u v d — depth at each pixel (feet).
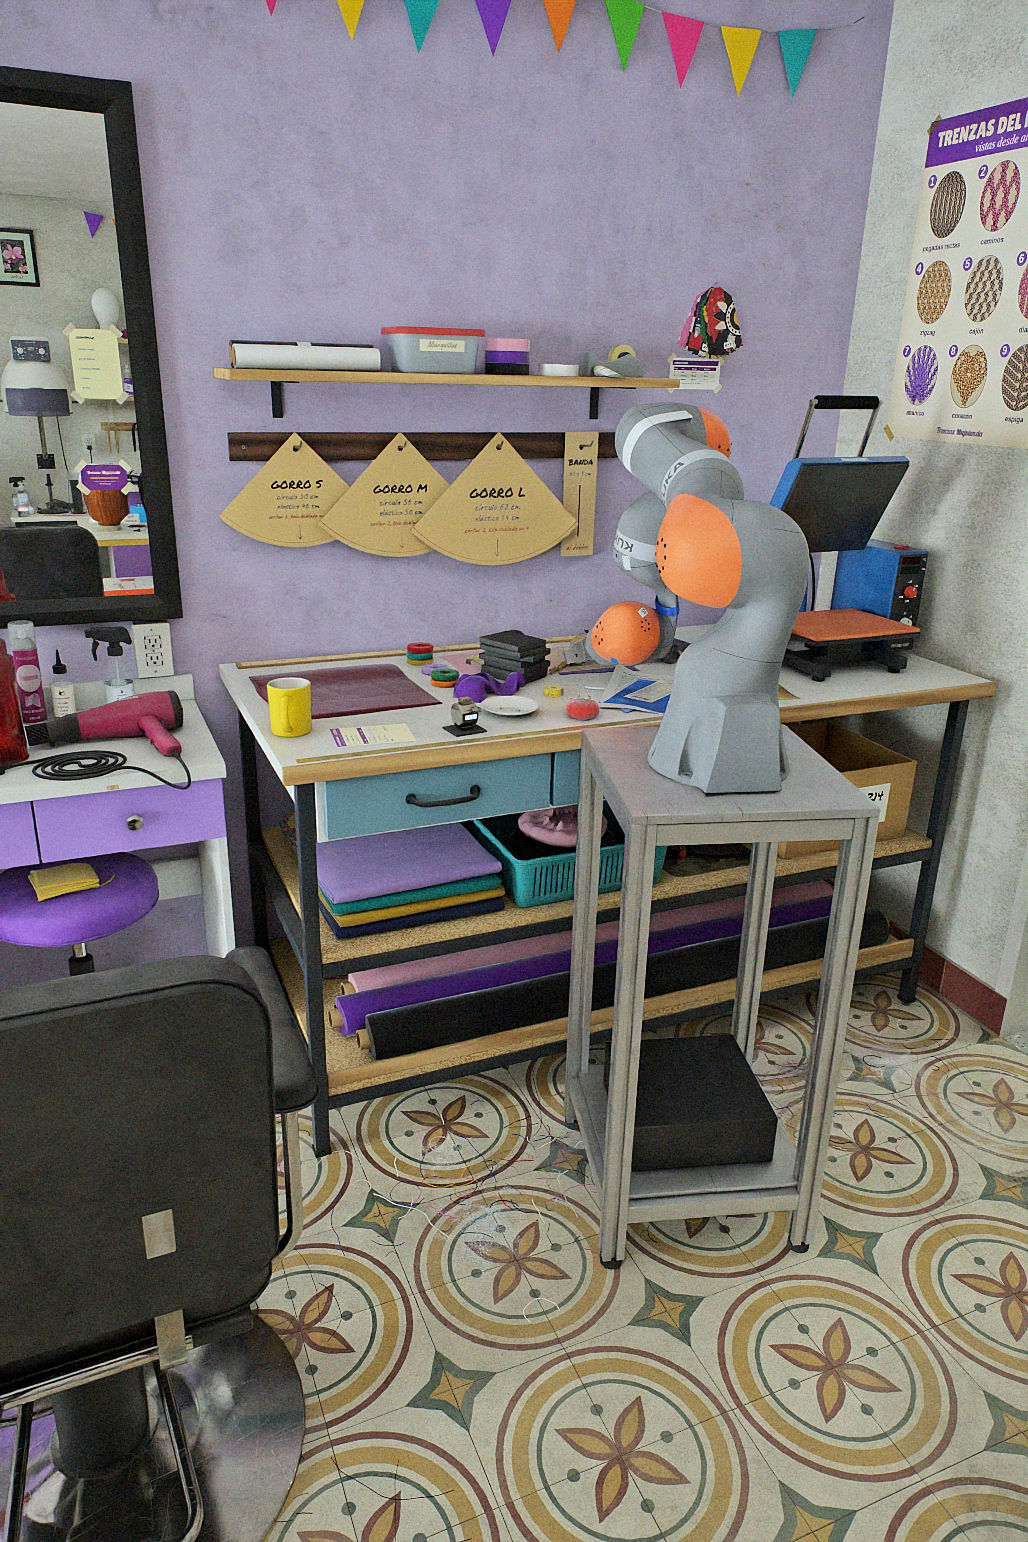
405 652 8.417
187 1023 3.350
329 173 7.278
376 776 6.323
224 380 7.451
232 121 6.955
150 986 3.286
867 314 9.107
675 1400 5.590
